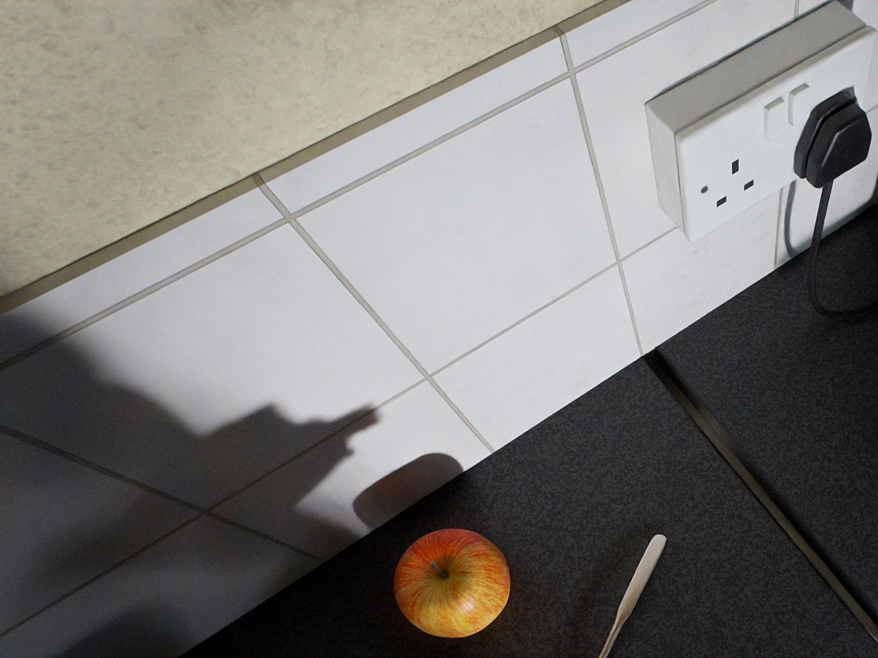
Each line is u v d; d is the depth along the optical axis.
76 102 0.235
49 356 0.285
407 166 0.322
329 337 0.368
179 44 0.241
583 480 0.550
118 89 0.240
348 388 0.405
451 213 0.358
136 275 0.282
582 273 0.462
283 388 0.375
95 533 0.368
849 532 0.529
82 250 0.270
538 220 0.401
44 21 0.216
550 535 0.532
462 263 0.388
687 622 0.504
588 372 0.561
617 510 0.539
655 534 0.531
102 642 0.436
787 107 0.404
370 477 0.483
